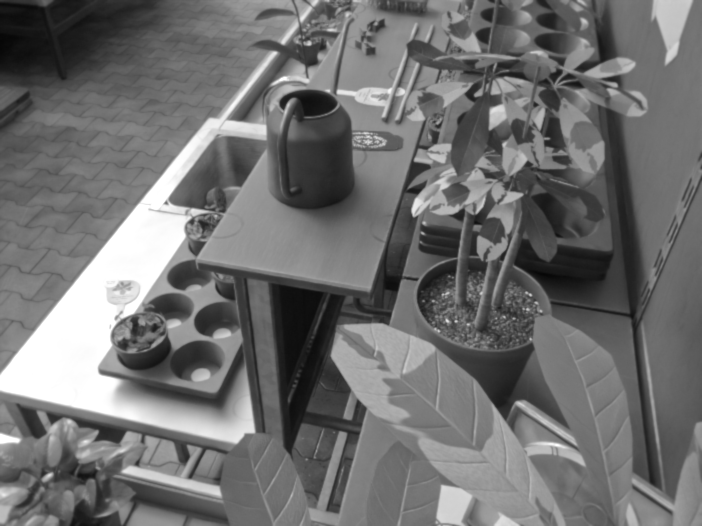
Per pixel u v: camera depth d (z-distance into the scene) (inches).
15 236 115.14
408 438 5.79
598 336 31.57
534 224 20.64
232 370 48.04
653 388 28.20
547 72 20.41
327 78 50.22
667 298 28.35
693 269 25.74
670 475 24.48
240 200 38.08
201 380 48.97
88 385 48.47
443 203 20.92
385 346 6.44
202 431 45.60
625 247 37.41
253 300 35.61
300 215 37.06
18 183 127.51
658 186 32.54
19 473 39.58
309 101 38.39
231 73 165.12
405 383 6.21
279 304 36.95
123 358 47.26
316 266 33.80
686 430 23.68
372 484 7.71
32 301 102.97
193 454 78.51
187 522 46.73
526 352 25.18
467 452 5.81
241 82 161.37
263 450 7.49
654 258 31.22
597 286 34.24
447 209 20.83
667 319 27.88
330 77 50.36
